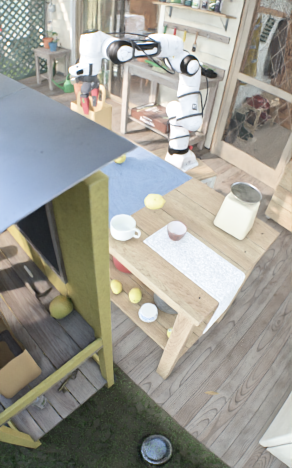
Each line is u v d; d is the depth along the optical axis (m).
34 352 0.836
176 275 1.050
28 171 0.375
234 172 3.076
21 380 0.719
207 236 1.199
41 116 0.467
